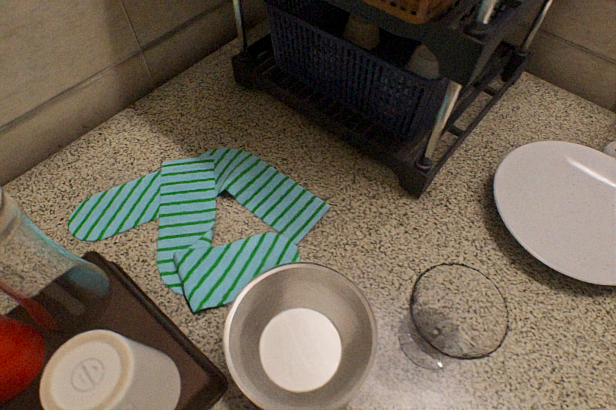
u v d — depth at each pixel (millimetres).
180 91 649
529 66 690
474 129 618
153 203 529
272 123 614
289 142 594
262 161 571
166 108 627
